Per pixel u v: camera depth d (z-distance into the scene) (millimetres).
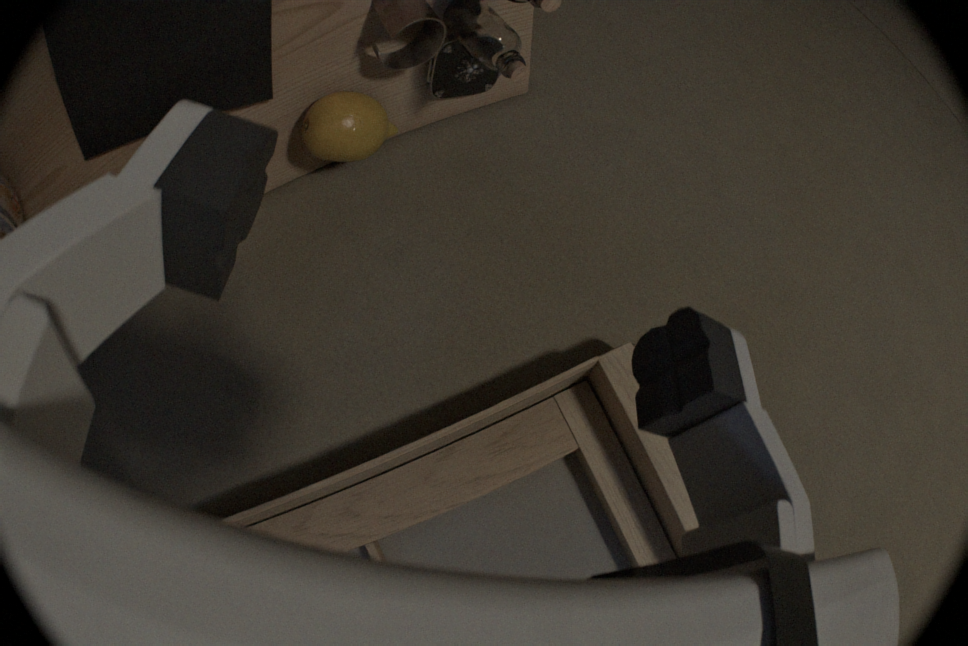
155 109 274
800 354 371
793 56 533
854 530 309
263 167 54
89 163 278
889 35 622
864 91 521
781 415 352
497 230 415
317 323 387
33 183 249
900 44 615
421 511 345
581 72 491
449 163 443
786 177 442
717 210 424
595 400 373
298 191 436
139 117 270
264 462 347
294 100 355
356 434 355
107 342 384
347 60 344
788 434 346
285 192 437
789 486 65
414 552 355
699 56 513
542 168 439
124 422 355
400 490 351
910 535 297
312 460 348
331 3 287
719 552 53
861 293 392
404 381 370
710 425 76
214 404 363
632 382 337
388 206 426
